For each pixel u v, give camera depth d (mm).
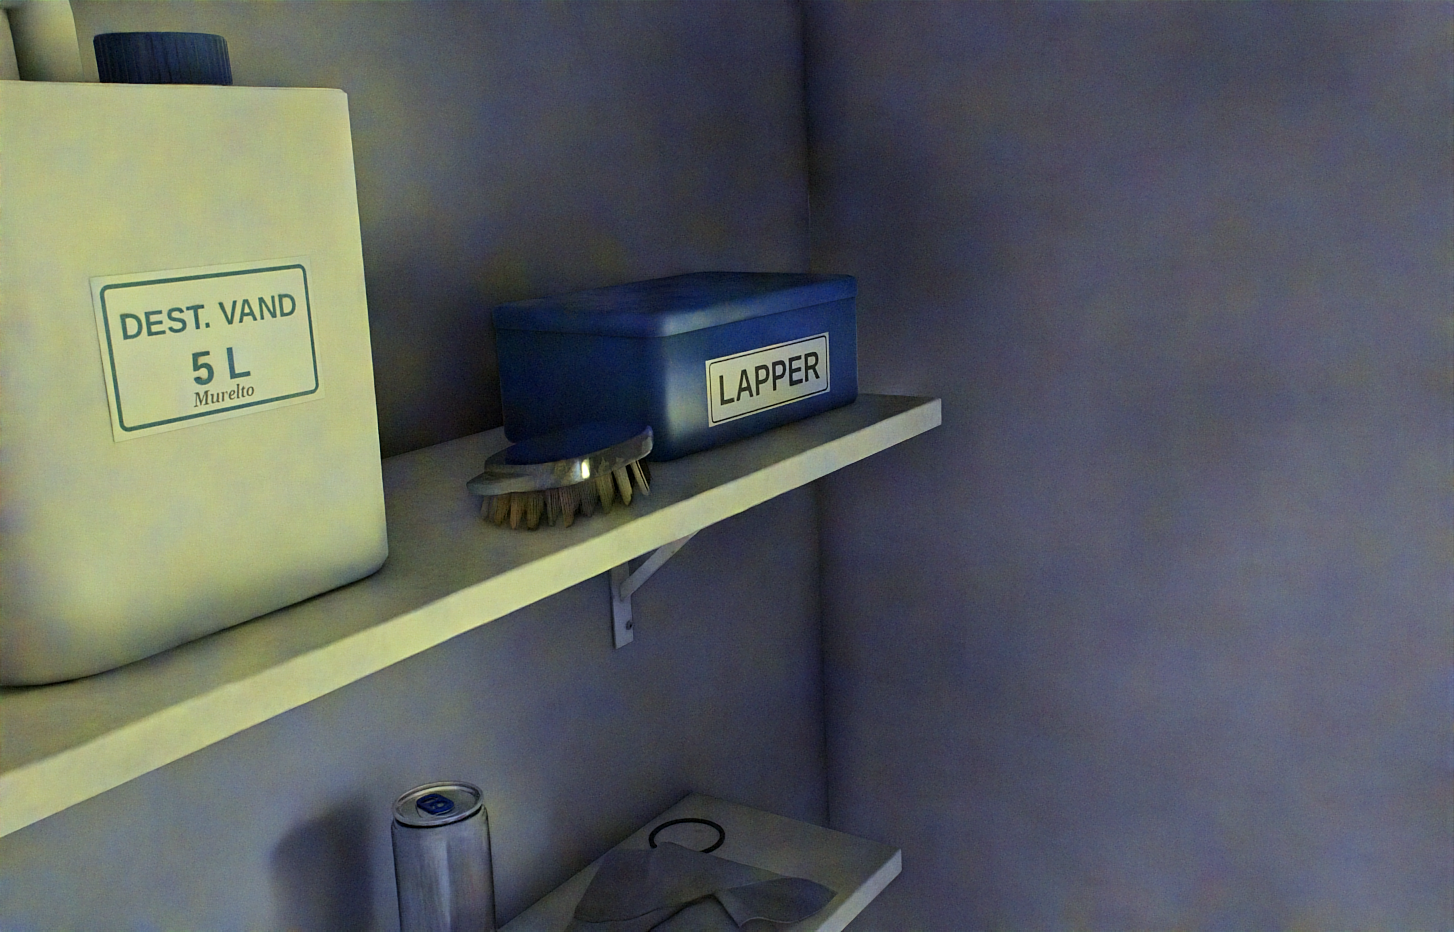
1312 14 1021
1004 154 1166
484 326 942
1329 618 1103
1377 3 998
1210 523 1137
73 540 507
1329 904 1154
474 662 963
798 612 1329
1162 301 1120
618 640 1092
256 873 828
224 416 551
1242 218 1074
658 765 1158
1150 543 1168
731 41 1153
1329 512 1086
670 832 1132
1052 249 1160
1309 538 1098
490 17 923
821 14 1231
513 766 1007
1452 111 987
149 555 531
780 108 1223
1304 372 1074
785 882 1017
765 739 1298
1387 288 1031
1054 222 1154
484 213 933
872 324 1267
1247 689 1150
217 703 506
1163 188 1101
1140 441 1154
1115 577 1191
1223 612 1147
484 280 938
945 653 1299
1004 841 1308
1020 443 1212
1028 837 1293
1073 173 1137
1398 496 1057
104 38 579
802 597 1333
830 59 1235
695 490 757
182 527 541
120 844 753
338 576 607
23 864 710
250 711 518
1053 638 1235
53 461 498
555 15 974
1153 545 1167
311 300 580
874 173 1234
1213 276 1095
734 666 1242
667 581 1145
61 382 496
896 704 1342
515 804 1012
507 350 876
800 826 1132
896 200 1228
